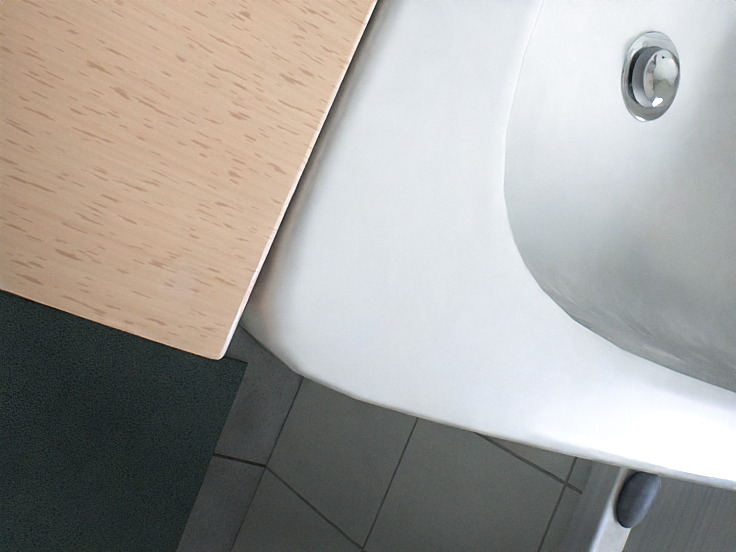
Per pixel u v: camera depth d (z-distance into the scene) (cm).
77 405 116.0
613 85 65.9
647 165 68.6
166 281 32.3
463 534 106.1
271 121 34.5
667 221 70.3
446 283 39.9
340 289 36.7
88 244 30.5
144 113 31.6
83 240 30.4
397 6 37.7
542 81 61.7
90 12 30.2
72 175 30.1
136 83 31.3
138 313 31.7
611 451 47.3
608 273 65.6
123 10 30.9
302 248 35.6
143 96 31.5
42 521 113.4
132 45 31.2
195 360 126.1
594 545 93.6
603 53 65.1
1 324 109.8
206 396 127.4
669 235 70.5
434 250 39.4
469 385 41.1
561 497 100.0
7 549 110.6
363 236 37.3
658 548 154.5
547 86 62.0
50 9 29.4
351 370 37.2
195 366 126.2
